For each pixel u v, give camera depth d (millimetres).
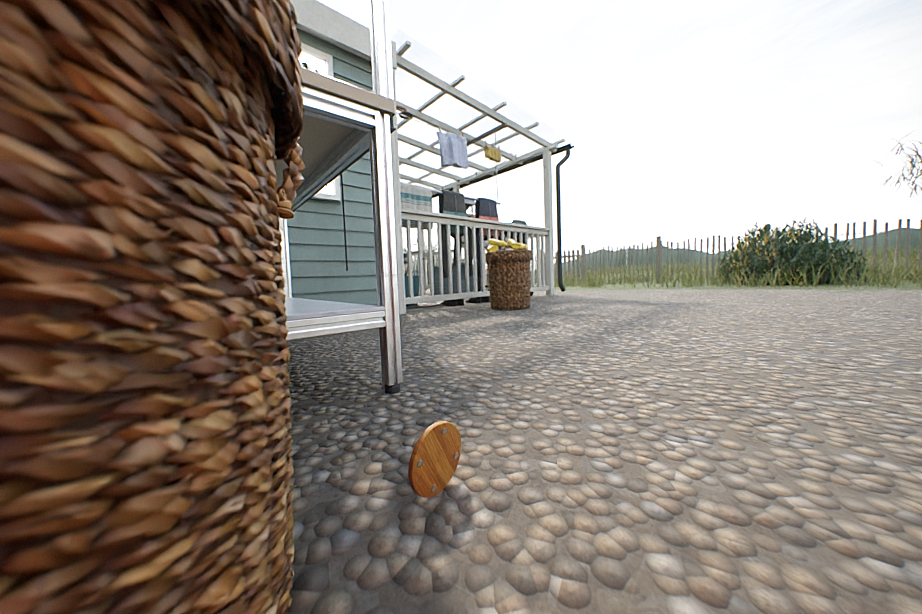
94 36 133
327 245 2382
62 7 123
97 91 133
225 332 188
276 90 338
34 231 116
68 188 125
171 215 162
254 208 220
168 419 156
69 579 124
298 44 260
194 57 173
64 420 123
